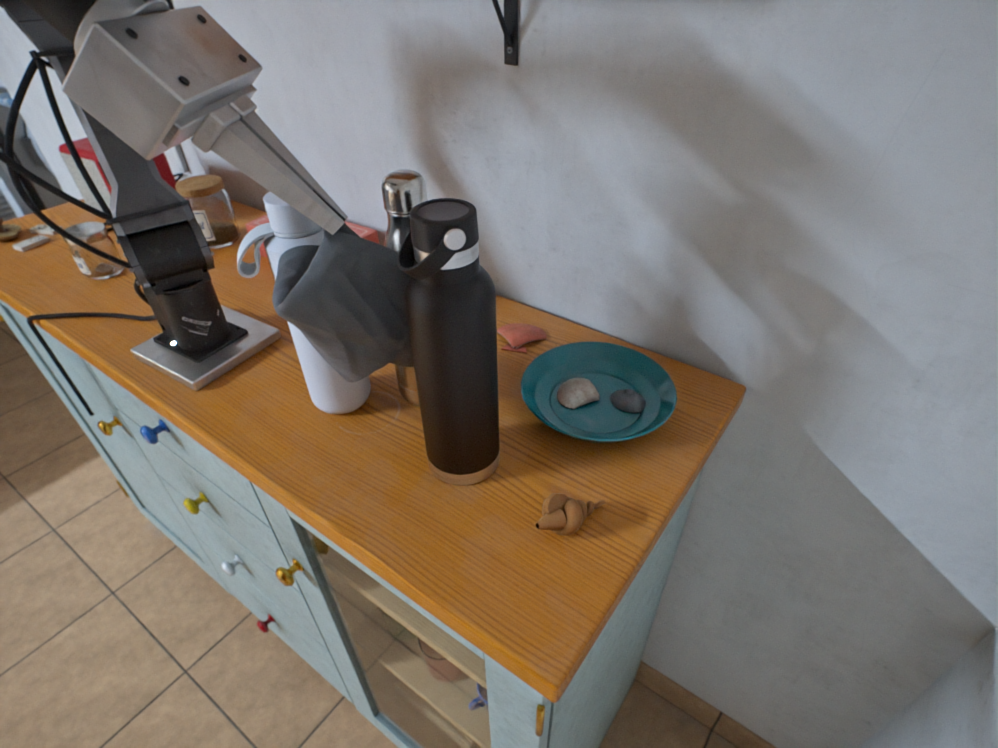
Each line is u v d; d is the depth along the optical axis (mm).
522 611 457
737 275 618
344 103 833
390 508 539
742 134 540
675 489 549
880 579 720
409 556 499
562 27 587
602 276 726
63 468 1749
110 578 1452
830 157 508
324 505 544
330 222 440
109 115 348
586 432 598
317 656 1066
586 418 619
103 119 350
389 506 541
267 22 838
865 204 511
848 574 746
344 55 784
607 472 567
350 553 527
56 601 1408
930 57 437
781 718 1005
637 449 590
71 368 1014
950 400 557
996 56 417
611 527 517
